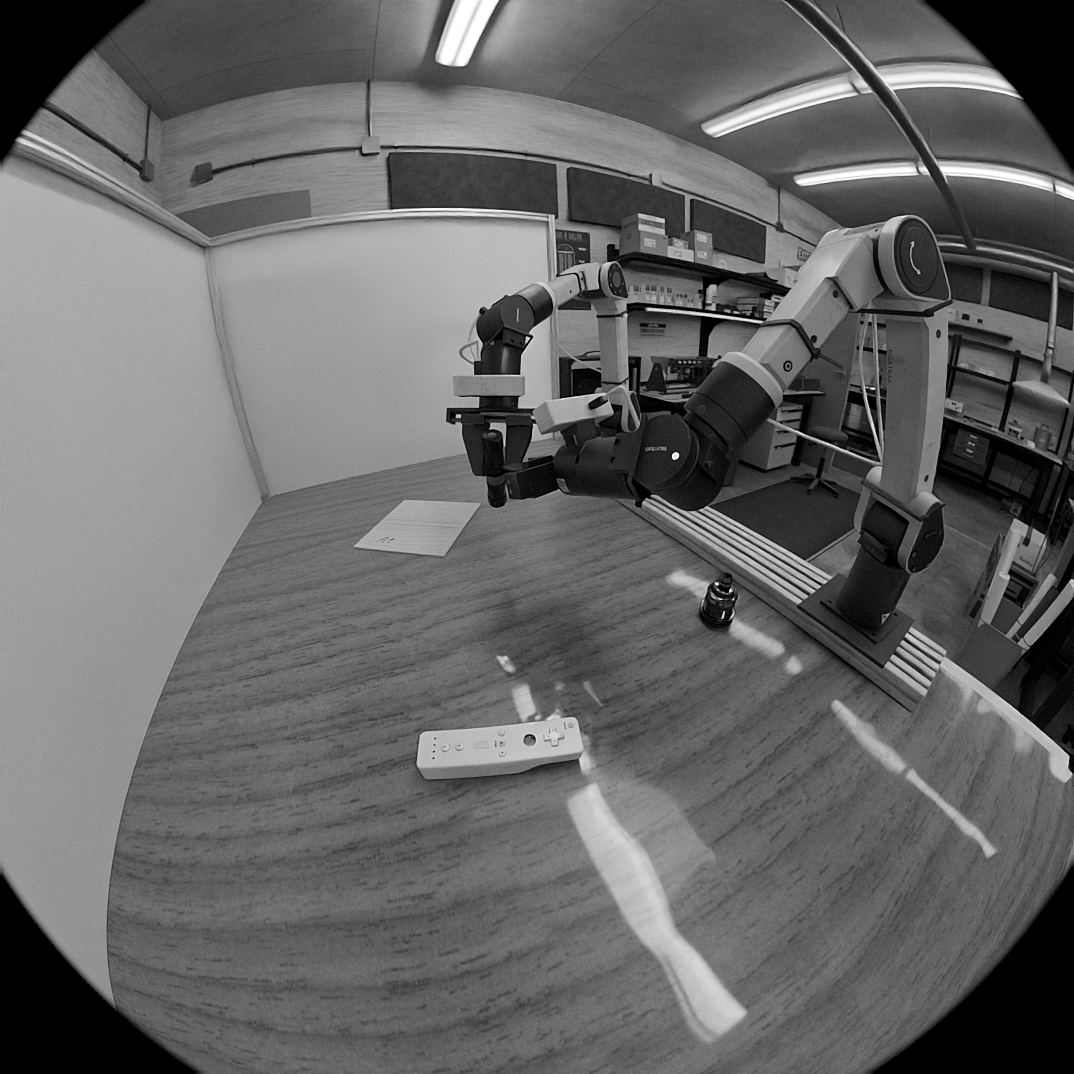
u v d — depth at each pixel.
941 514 0.246
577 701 0.350
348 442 0.943
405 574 0.559
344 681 0.373
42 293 0.156
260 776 0.261
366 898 0.185
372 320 0.839
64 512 0.220
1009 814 0.118
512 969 0.149
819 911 0.145
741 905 0.168
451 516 0.725
